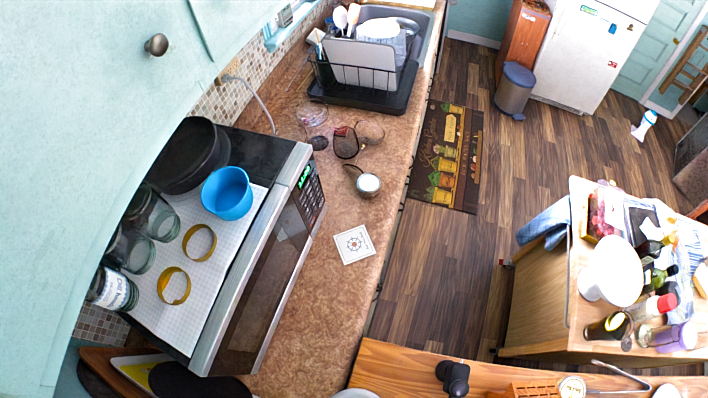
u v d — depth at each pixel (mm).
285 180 595
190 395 503
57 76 185
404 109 1064
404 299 1649
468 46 2836
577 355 915
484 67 2645
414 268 1735
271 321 685
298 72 1255
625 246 662
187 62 374
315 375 684
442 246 1791
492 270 1695
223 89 901
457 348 1489
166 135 391
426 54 1292
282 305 727
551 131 2222
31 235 190
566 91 2126
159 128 362
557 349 836
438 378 636
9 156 154
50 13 150
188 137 666
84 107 232
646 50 1950
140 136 331
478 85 2503
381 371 667
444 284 1677
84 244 267
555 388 465
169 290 483
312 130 1074
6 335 152
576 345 667
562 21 1582
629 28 1365
